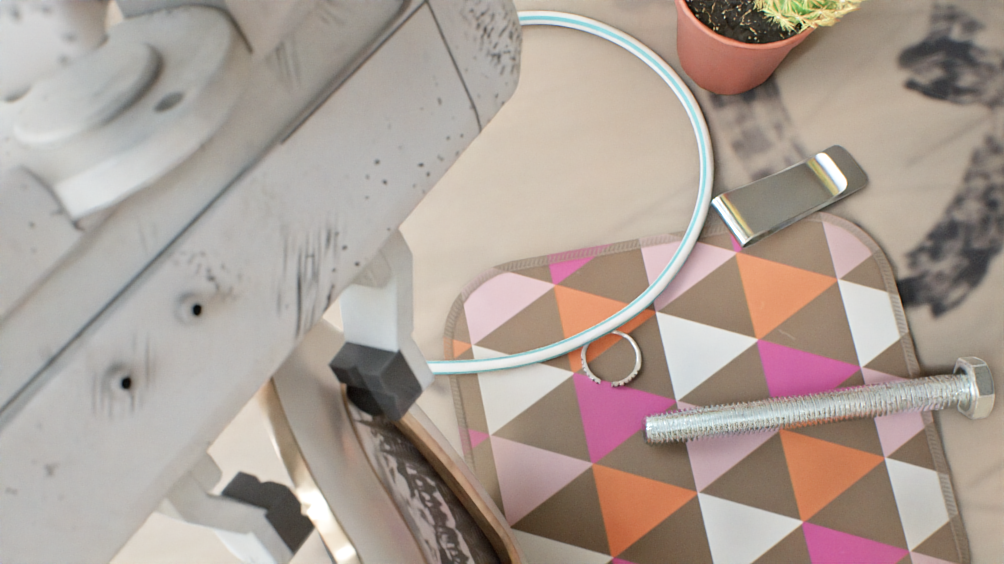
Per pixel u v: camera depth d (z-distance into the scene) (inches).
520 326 18.62
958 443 18.41
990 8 19.90
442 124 12.36
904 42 19.77
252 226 10.91
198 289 10.61
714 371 18.48
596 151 19.36
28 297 9.61
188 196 10.50
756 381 18.45
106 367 10.10
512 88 13.05
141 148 9.47
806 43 19.76
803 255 18.87
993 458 18.36
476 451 18.22
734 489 18.11
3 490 9.63
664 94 19.57
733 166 19.32
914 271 18.97
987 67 19.69
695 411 17.97
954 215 19.16
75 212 9.61
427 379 13.41
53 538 10.01
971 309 18.84
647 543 17.94
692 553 17.91
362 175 11.72
